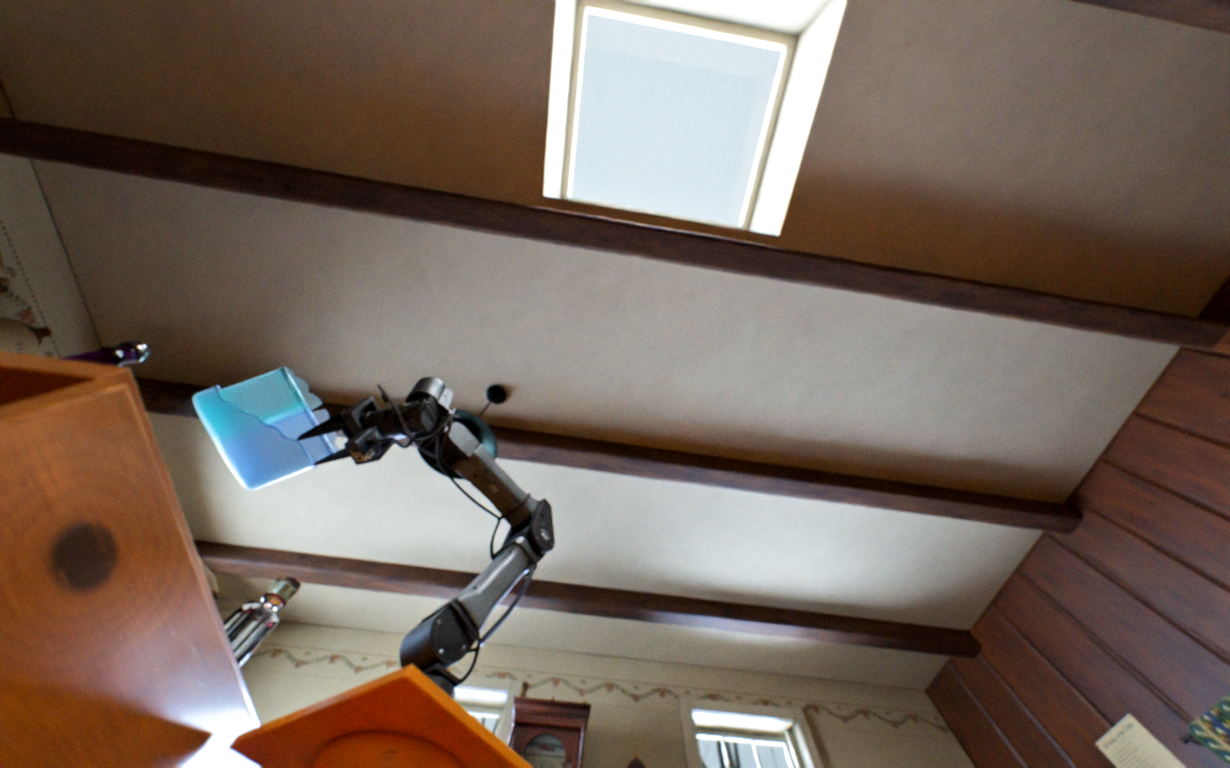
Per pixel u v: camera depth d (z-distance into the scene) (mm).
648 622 3091
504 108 1767
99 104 1771
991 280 2045
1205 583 1970
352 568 2764
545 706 2574
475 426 1813
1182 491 2093
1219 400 2009
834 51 1674
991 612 2948
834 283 1925
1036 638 2643
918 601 2976
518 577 653
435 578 2791
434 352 2222
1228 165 1834
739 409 2350
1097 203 1900
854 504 2453
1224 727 1784
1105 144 1805
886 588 2927
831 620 2983
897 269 1901
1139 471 2267
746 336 2174
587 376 2274
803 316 2128
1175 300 2080
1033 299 1950
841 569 2855
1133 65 1691
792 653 3225
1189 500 2064
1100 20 1632
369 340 2197
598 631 3136
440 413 749
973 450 2451
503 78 1723
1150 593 2152
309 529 2740
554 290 2083
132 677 291
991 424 2379
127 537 276
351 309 2129
